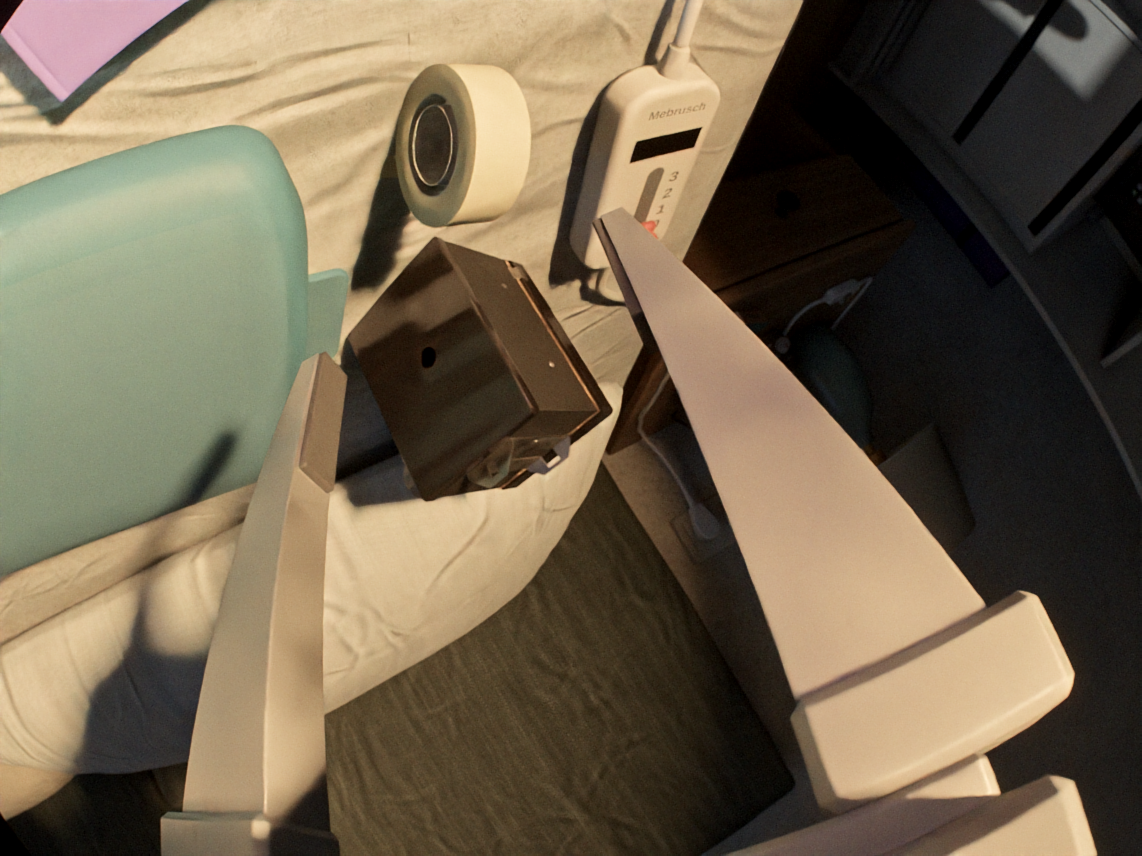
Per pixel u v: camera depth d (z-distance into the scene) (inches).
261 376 7.59
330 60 6.24
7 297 3.96
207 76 5.34
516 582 20.53
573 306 15.79
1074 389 50.71
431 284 10.42
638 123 9.18
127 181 4.54
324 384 4.70
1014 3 30.94
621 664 31.57
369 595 14.46
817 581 2.25
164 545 14.16
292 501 3.85
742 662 35.51
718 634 36.00
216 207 5.23
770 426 2.79
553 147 10.06
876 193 31.01
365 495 14.75
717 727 30.95
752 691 34.86
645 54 8.93
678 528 37.89
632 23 8.15
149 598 12.46
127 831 21.81
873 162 57.15
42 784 17.19
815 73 48.48
